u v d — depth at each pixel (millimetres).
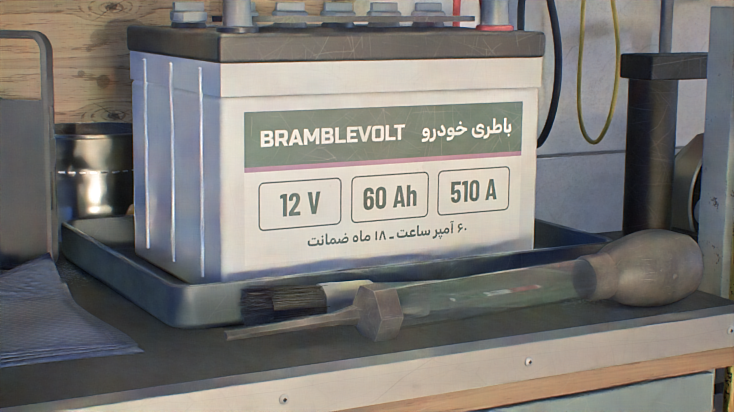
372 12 957
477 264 854
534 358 753
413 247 875
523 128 904
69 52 1147
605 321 800
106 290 868
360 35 830
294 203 827
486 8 902
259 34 798
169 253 893
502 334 768
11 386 659
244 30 807
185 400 651
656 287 818
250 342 745
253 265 820
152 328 773
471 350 733
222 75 791
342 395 695
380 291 736
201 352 723
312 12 1254
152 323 784
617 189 1489
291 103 816
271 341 747
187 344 739
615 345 781
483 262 856
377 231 859
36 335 731
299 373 686
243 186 809
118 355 716
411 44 849
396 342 748
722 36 882
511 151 901
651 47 1482
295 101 817
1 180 926
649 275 814
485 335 765
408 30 889
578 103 1414
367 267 816
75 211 1026
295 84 815
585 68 1442
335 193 840
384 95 848
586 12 1431
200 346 735
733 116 882
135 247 957
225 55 788
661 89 1047
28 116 912
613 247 824
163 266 906
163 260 905
